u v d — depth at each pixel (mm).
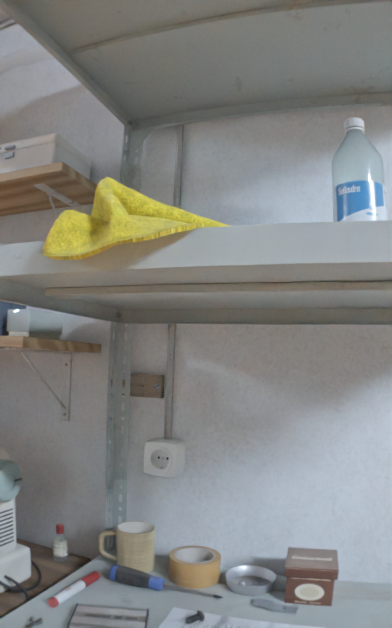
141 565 816
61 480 1036
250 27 684
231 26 685
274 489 875
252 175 959
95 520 996
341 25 670
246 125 976
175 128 1033
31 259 428
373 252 326
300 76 835
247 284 612
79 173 939
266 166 951
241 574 821
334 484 837
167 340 969
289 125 943
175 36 717
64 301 806
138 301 857
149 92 923
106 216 421
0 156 966
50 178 920
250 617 664
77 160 1010
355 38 699
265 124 961
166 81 880
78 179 937
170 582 791
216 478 916
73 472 1027
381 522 798
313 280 579
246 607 698
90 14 673
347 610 670
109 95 935
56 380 1067
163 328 989
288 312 880
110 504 952
